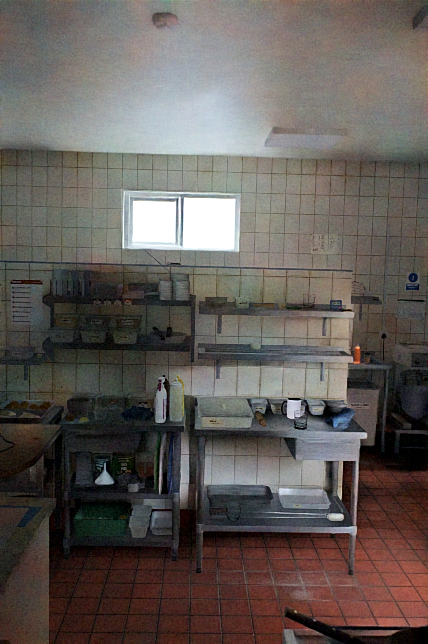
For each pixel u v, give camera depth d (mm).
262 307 4174
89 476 3989
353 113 4558
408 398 6284
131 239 6637
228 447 4292
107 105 4517
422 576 3792
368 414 6138
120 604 3393
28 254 6552
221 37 3098
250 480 4318
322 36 3047
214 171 6525
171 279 4046
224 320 4210
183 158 6503
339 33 3002
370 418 6143
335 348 4239
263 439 4293
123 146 6118
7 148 6405
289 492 4242
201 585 3616
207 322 4208
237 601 3455
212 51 3306
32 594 2315
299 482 4329
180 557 3954
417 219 6627
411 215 6622
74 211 6523
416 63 3410
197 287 4185
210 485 4205
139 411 3886
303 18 2832
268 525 3740
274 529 3733
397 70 3540
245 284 4191
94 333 3899
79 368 4214
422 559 4014
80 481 3983
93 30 3050
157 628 3183
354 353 6717
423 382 6793
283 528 3734
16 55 3457
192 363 4231
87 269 4154
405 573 3827
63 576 3676
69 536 3874
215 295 4193
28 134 5652
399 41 3087
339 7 2701
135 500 4309
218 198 6610
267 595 3526
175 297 4038
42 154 6461
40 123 5179
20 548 2129
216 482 4313
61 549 4018
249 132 5311
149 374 4230
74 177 6491
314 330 4233
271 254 6620
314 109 4472
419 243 6652
